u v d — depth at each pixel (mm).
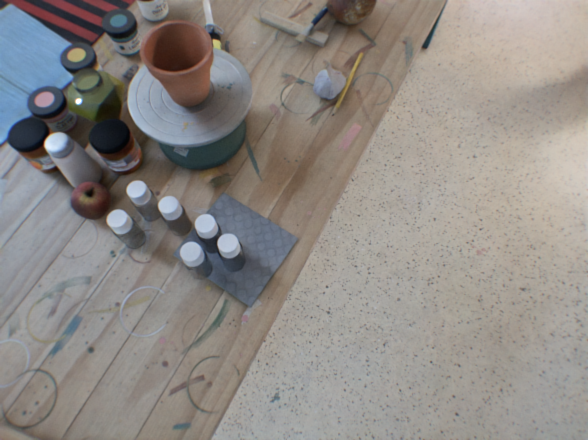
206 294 669
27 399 611
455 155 1649
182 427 596
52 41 870
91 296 669
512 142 1670
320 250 1500
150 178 752
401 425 1280
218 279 674
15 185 748
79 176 705
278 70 846
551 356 1356
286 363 1352
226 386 616
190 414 602
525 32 1895
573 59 1832
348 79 827
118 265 689
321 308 1419
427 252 1494
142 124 662
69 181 724
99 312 659
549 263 1476
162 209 634
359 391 1318
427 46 1841
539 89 1771
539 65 1821
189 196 737
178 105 676
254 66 850
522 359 1352
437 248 1500
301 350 1367
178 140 650
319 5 915
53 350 637
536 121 1708
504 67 1818
